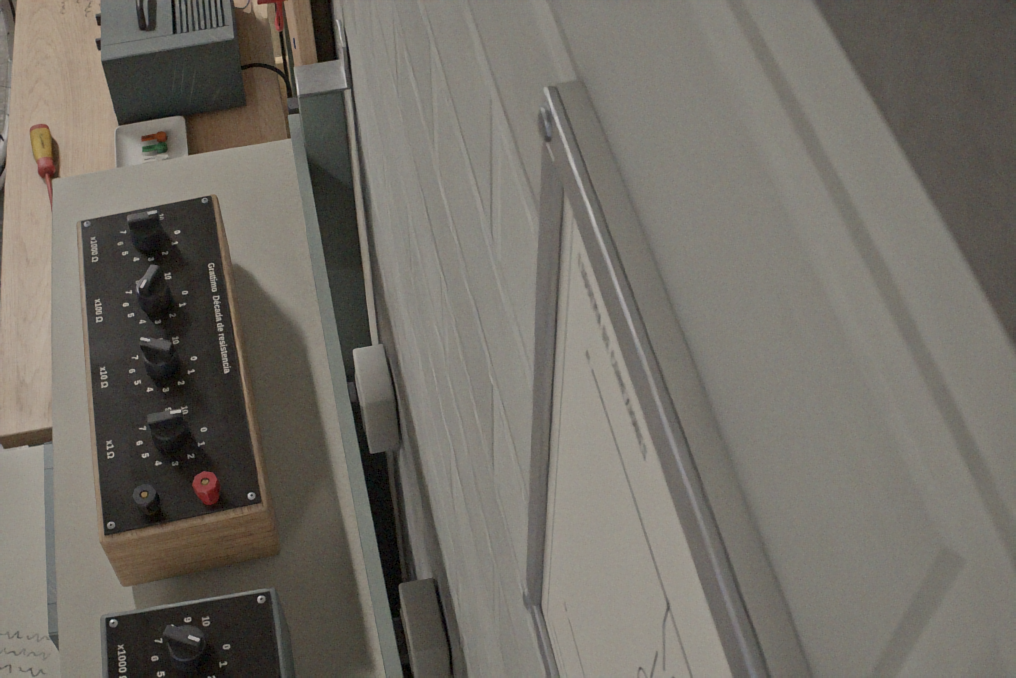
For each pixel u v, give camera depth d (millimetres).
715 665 230
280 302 1135
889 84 118
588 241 263
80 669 919
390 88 771
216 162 1241
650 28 225
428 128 603
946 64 107
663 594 262
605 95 265
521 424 466
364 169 1190
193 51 1870
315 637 941
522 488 492
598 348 284
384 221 1029
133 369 987
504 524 571
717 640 226
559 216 298
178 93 1923
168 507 913
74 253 1167
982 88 102
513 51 358
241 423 959
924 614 153
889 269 148
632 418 263
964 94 105
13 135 1943
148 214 1050
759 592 208
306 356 1099
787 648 202
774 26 169
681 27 208
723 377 219
